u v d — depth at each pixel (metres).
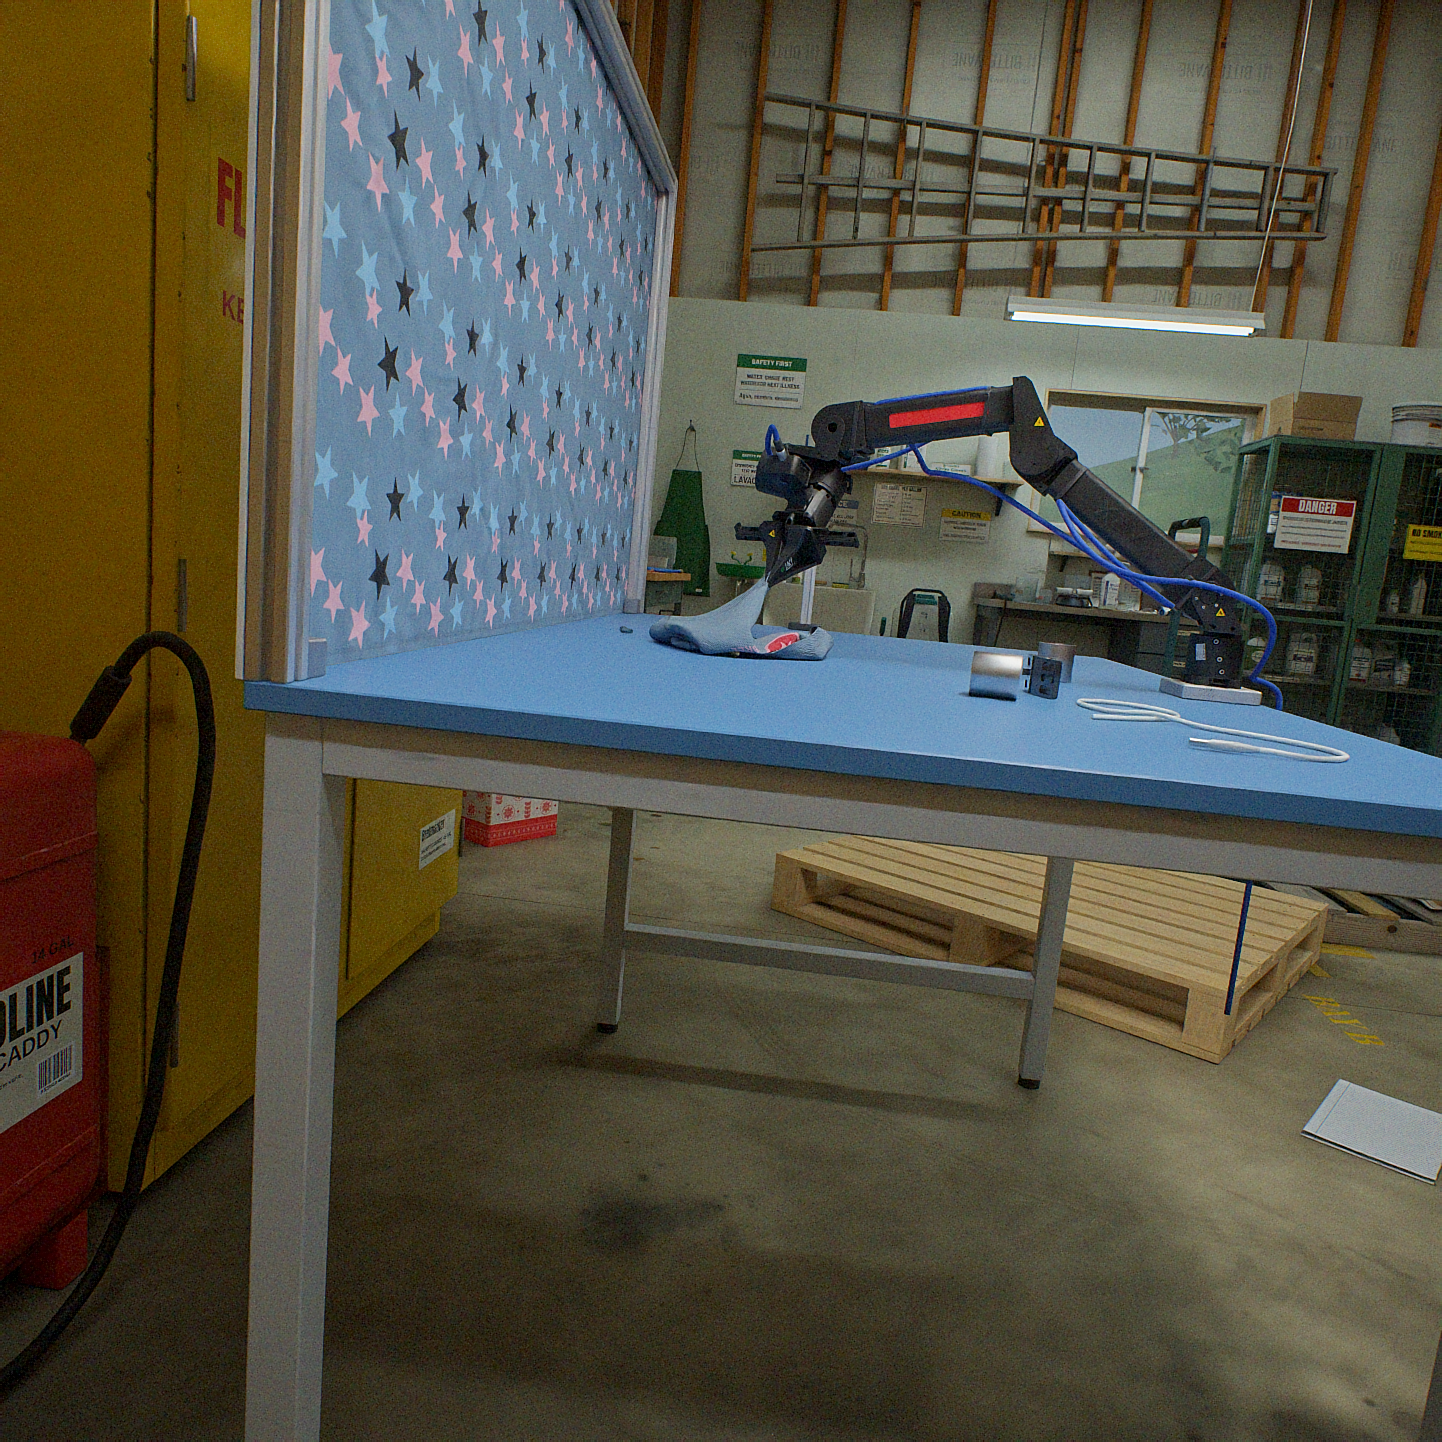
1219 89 5.707
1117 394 5.890
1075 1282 1.476
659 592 4.678
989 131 5.681
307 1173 0.755
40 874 1.154
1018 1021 2.360
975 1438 1.189
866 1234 1.541
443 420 0.995
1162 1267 1.528
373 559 0.874
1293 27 5.628
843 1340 1.322
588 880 3.090
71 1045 1.232
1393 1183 1.819
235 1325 1.254
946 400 1.305
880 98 5.900
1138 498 6.029
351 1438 1.113
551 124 1.231
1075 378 5.903
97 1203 1.451
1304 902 2.956
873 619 6.206
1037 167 5.859
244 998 1.570
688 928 2.762
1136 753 0.741
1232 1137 1.926
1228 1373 1.327
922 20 5.822
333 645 0.819
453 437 1.025
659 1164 1.670
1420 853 0.646
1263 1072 2.213
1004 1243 1.550
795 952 2.049
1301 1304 1.474
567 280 1.368
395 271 0.858
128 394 1.276
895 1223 1.574
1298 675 5.608
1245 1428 1.240
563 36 1.241
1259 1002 2.492
